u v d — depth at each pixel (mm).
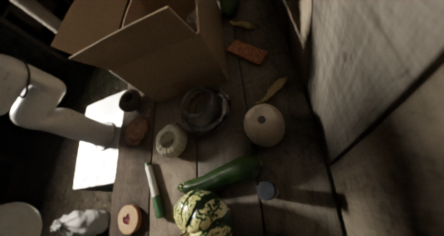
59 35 335
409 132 101
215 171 377
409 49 86
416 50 81
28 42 2009
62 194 1755
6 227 190
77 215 1224
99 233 1323
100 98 2102
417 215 103
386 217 147
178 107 525
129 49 332
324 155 379
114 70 406
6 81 363
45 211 1758
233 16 592
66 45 341
